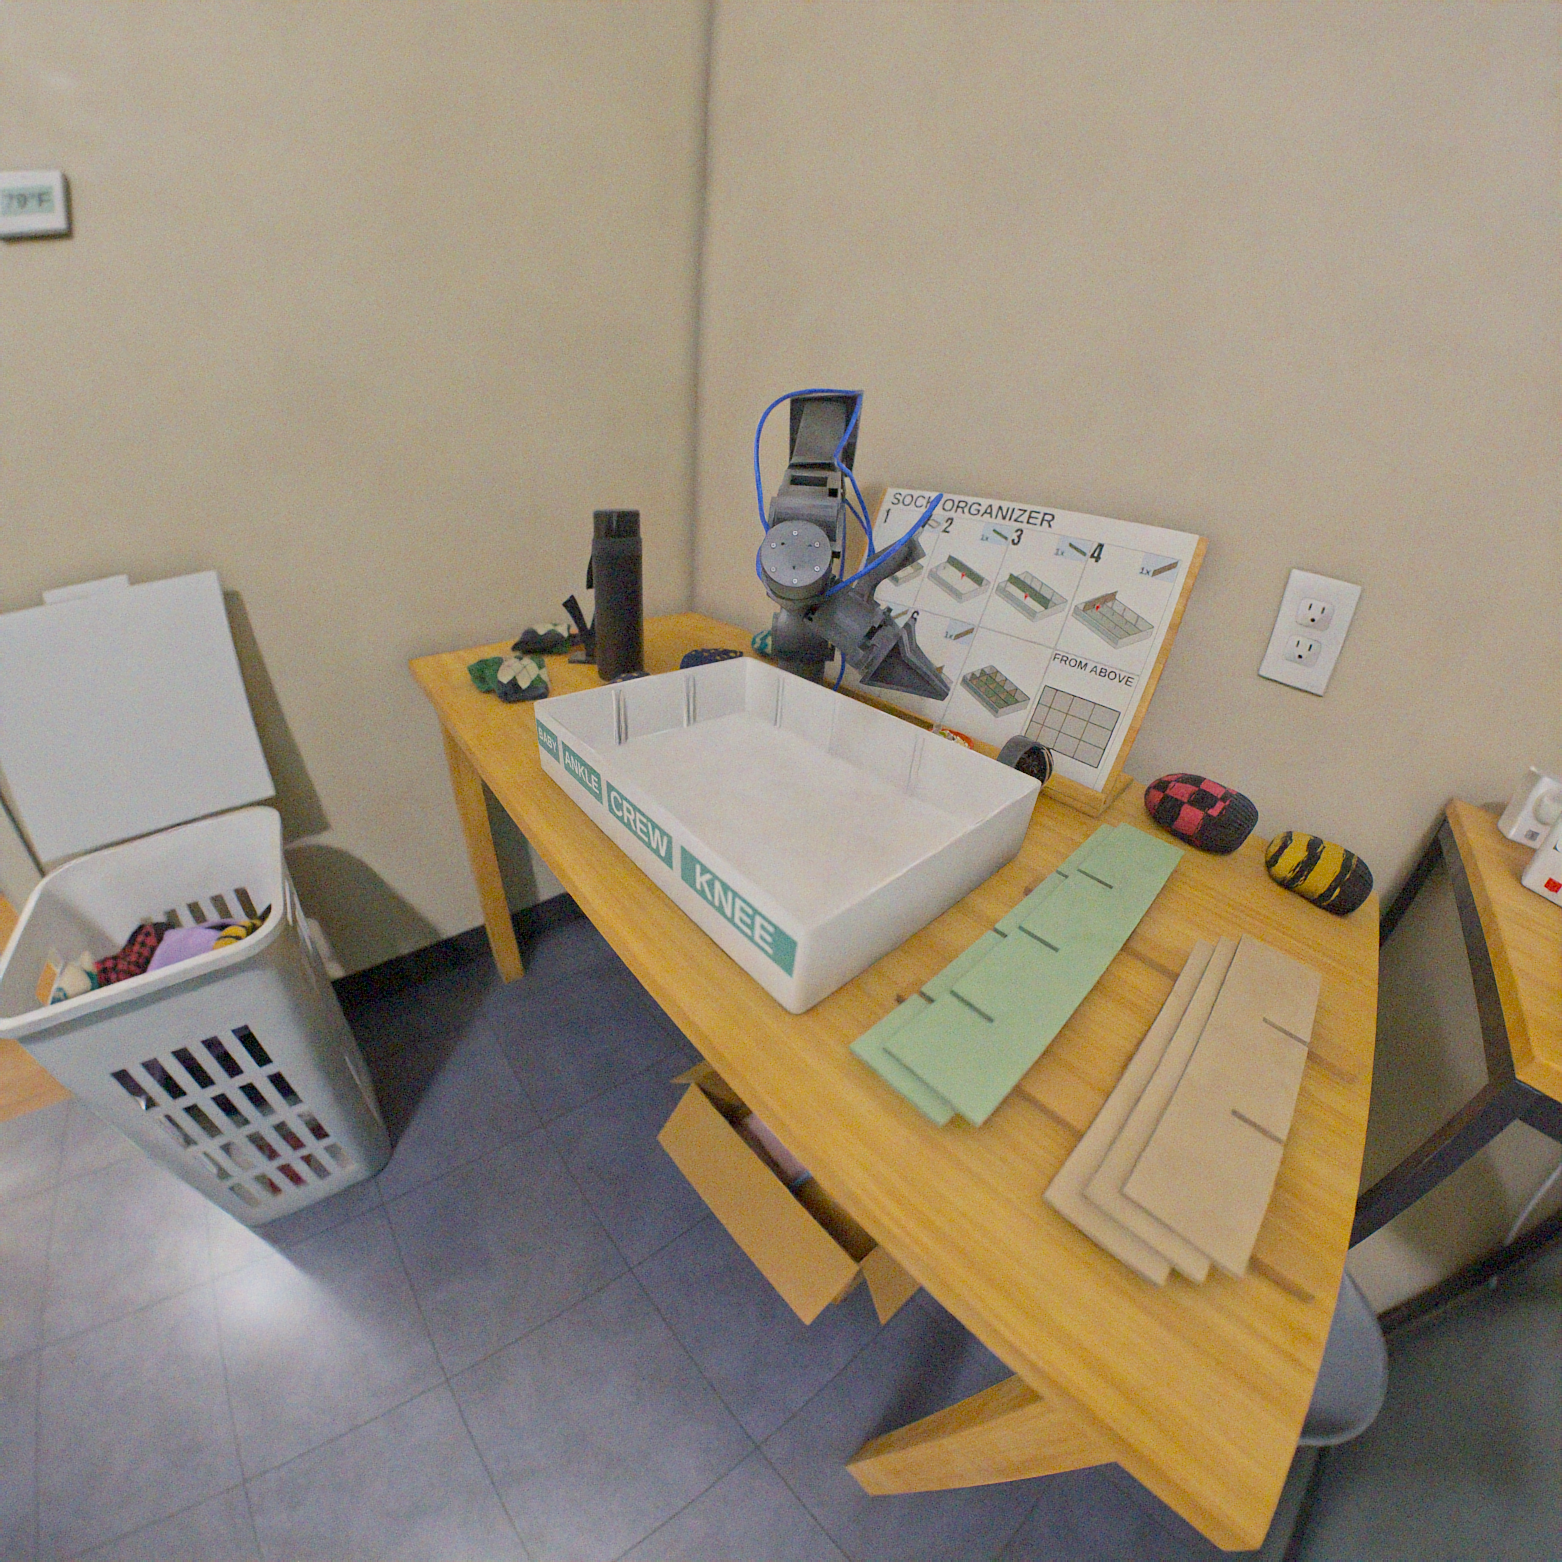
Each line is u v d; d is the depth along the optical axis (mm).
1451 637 356
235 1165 627
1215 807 478
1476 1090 372
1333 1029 302
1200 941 374
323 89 497
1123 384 527
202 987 525
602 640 807
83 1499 305
